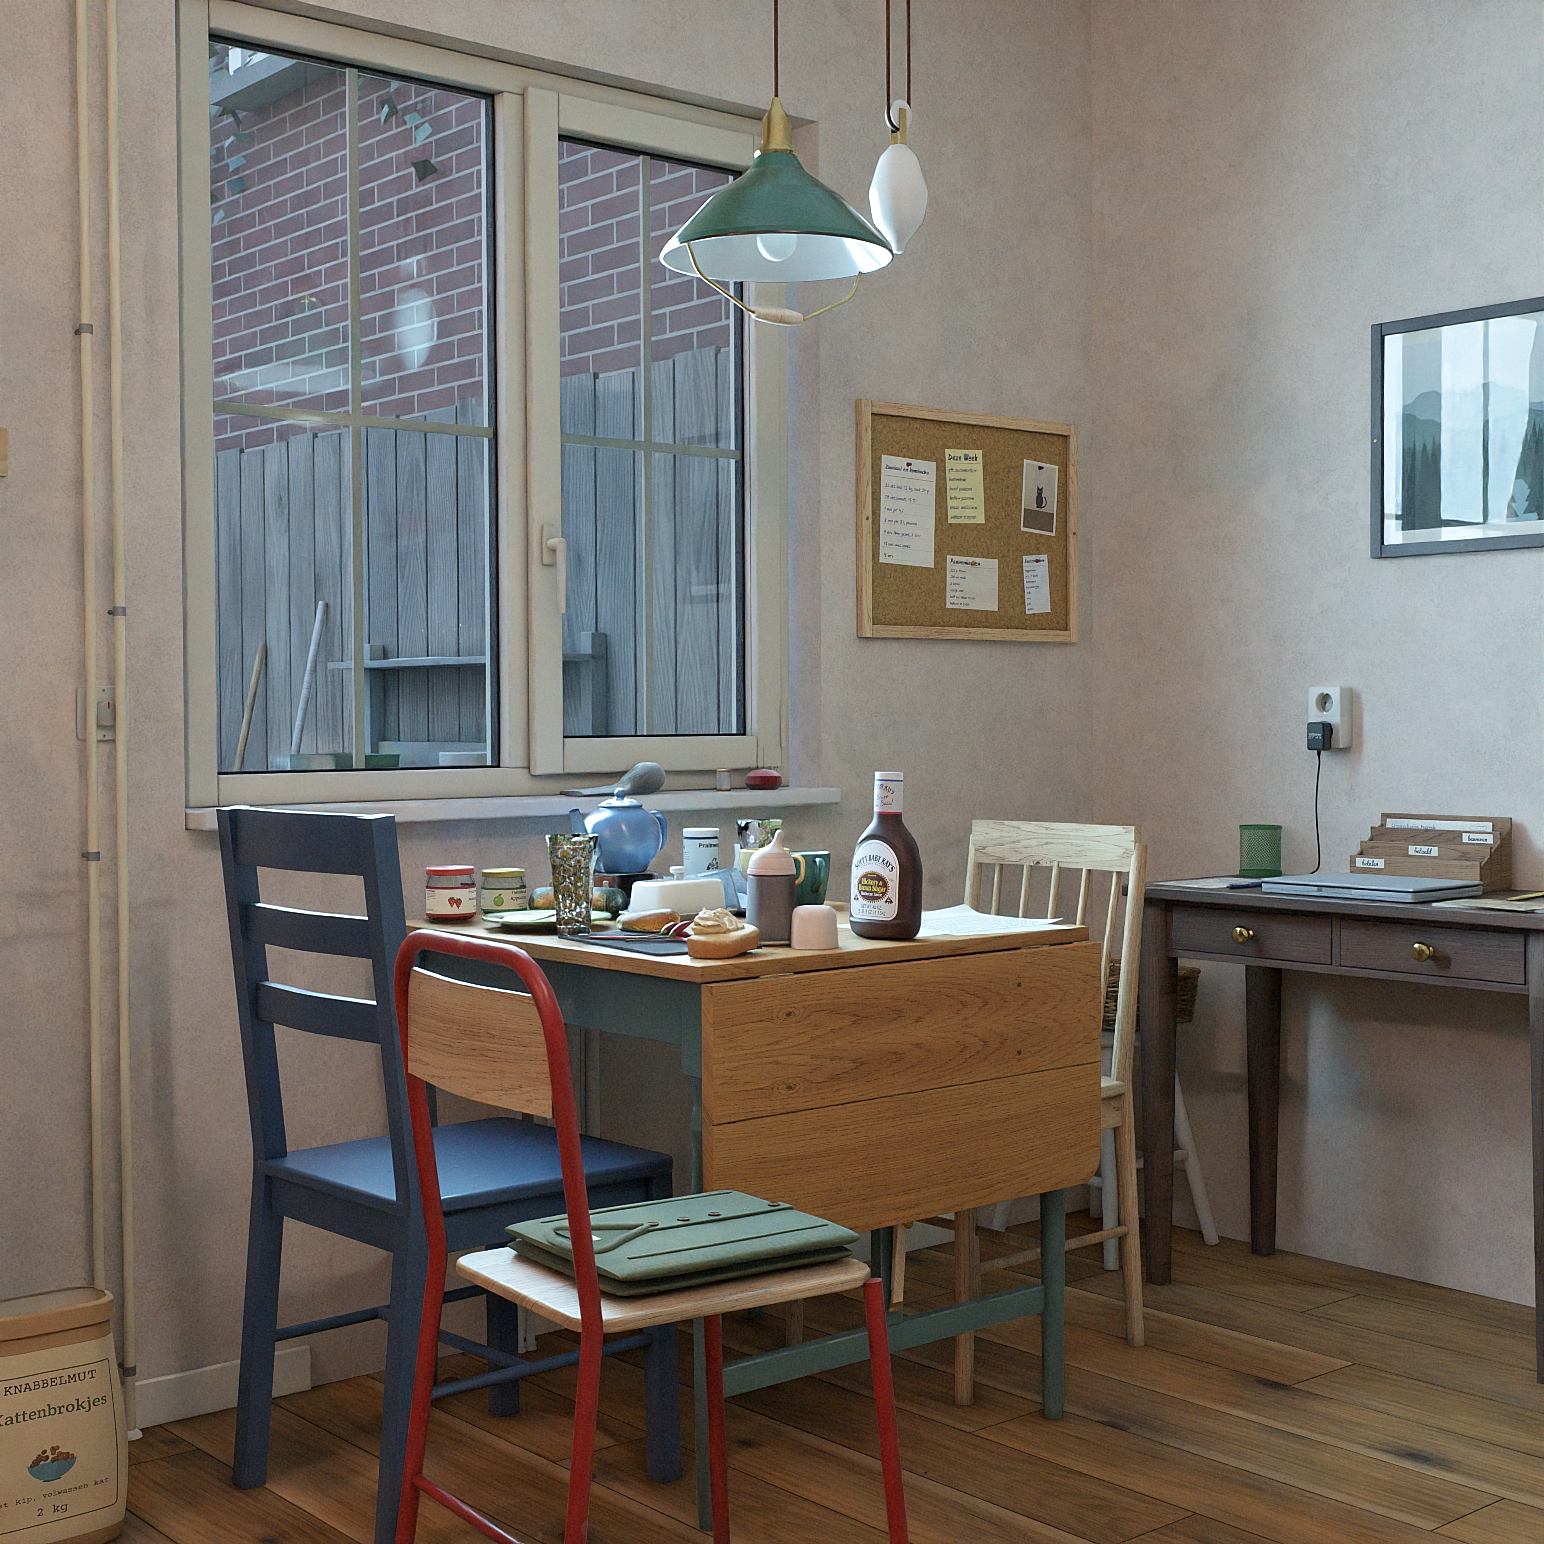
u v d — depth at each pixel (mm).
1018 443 4432
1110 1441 3152
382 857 2678
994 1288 3990
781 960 2842
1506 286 3845
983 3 4362
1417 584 3997
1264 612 4263
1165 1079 3993
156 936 3247
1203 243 4359
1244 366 4288
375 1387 3424
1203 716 4384
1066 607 4535
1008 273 4422
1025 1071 3117
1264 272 4246
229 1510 2898
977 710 4384
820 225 3028
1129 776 4538
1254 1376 3459
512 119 3700
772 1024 2803
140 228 3212
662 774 3820
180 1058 3275
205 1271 3307
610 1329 2196
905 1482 2989
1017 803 4465
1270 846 4232
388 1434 2717
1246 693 4301
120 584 3157
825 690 4114
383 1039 2713
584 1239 2147
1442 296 3944
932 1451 3114
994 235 4394
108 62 3137
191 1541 2790
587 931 3106
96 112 3166
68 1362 2741
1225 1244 4308
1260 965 3817
